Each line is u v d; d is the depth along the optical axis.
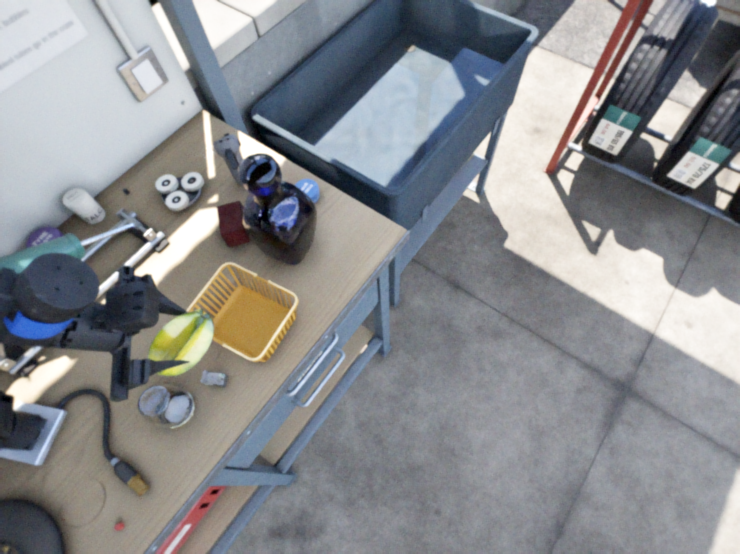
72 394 0.767
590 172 2.095
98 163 0.938
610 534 1.423
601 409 1.601
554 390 1.636
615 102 1.588
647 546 1.406
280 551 1.424
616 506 1.459
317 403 1.425
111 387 0.491
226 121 1.118
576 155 2.145
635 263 1.869
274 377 0.781
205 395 0.770
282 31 1.209
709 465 1.508
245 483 1.058
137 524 0.681
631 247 1.904
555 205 2.014
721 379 1.639
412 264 1.893
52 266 0.403
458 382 1.658
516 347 1.715
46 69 0.766
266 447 1.367
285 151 1.265
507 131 2.227
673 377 1.647
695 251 1.888
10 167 0.801
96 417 0.757
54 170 0.869
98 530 0.679
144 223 0.933
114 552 0.665
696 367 1.662
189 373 0.788
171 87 0.986
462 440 1.565
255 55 1.175
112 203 0.965
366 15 1.411
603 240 1.924
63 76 0.794
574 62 2.447
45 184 0.869
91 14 0.778
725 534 1.416
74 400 0.771
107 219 0.946
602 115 1.641
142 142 0.999
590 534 1.425
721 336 1.714
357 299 0.867
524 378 1.659
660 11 1.521
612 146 1.714
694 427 1.565
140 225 0.891
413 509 1.470
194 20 0.900
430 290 1.835
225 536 1.276
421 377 1.670
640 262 1.870
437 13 1.510
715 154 1.515
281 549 1.427
